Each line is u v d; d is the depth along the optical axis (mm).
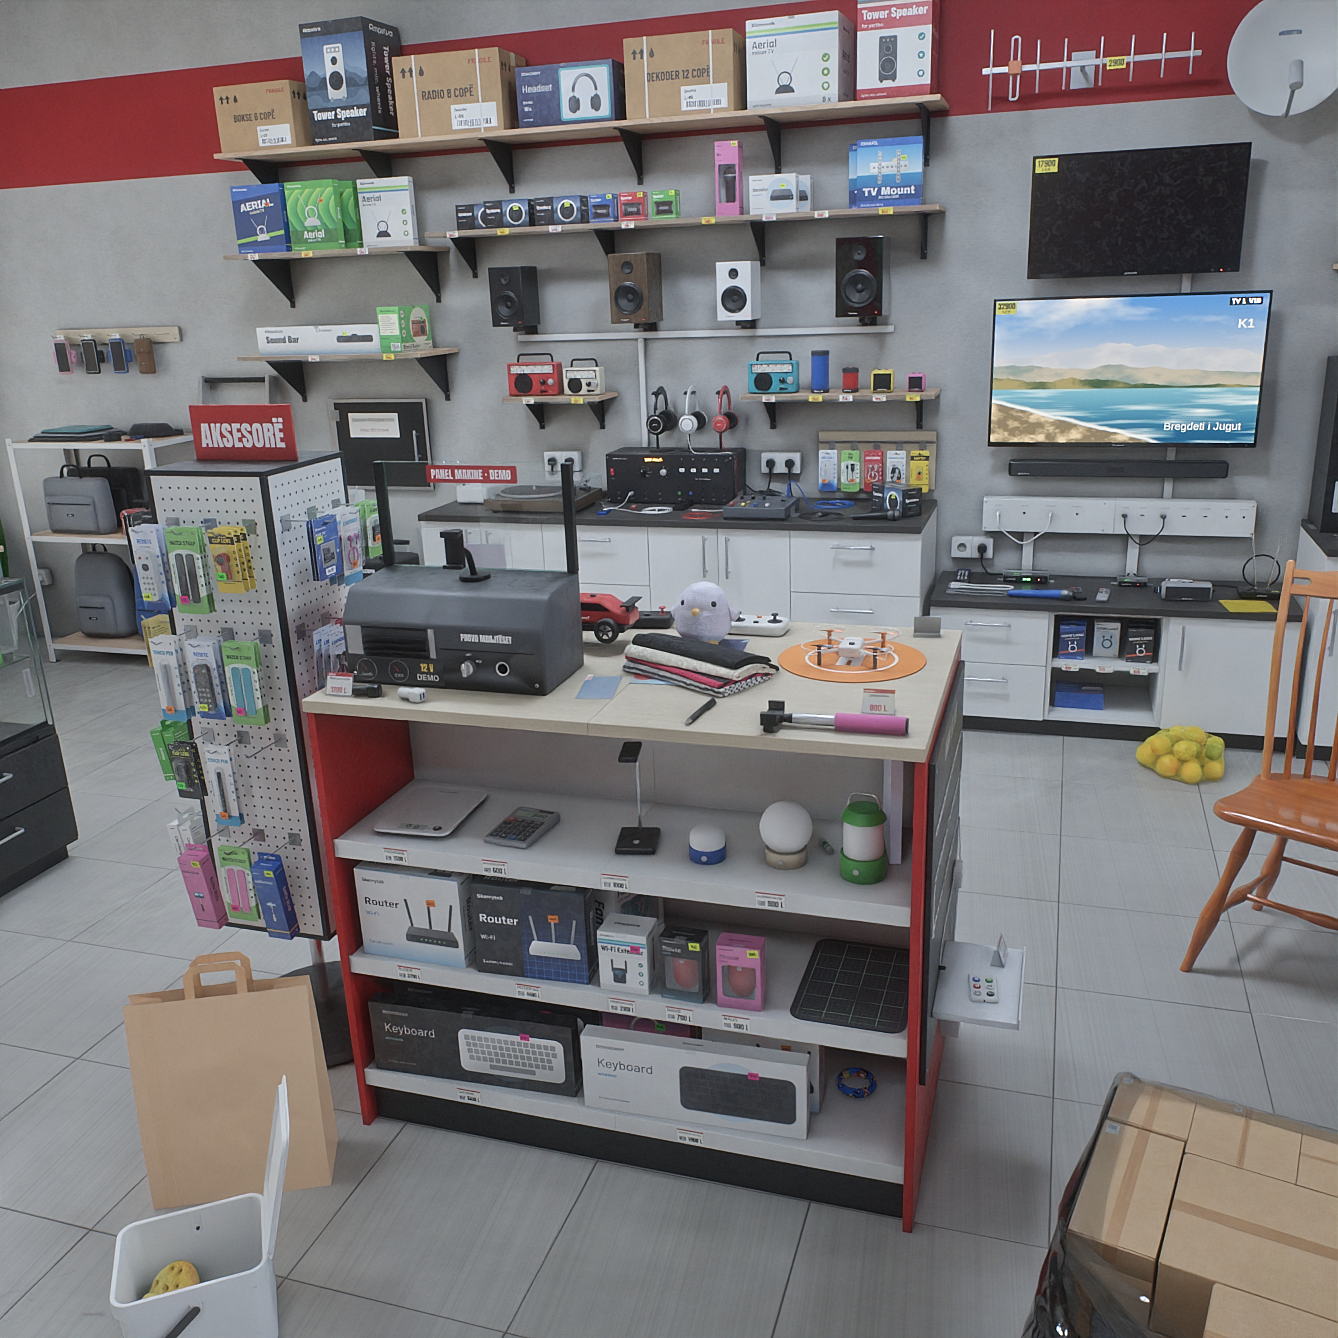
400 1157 2570
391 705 2310
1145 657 4549
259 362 5771
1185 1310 1646
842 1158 2314
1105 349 4526
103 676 5953
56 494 5989
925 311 4781
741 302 4771
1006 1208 2365
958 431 4880
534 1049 2506
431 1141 2614
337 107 4957
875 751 2025
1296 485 4563
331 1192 2477
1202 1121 1907
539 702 2294
